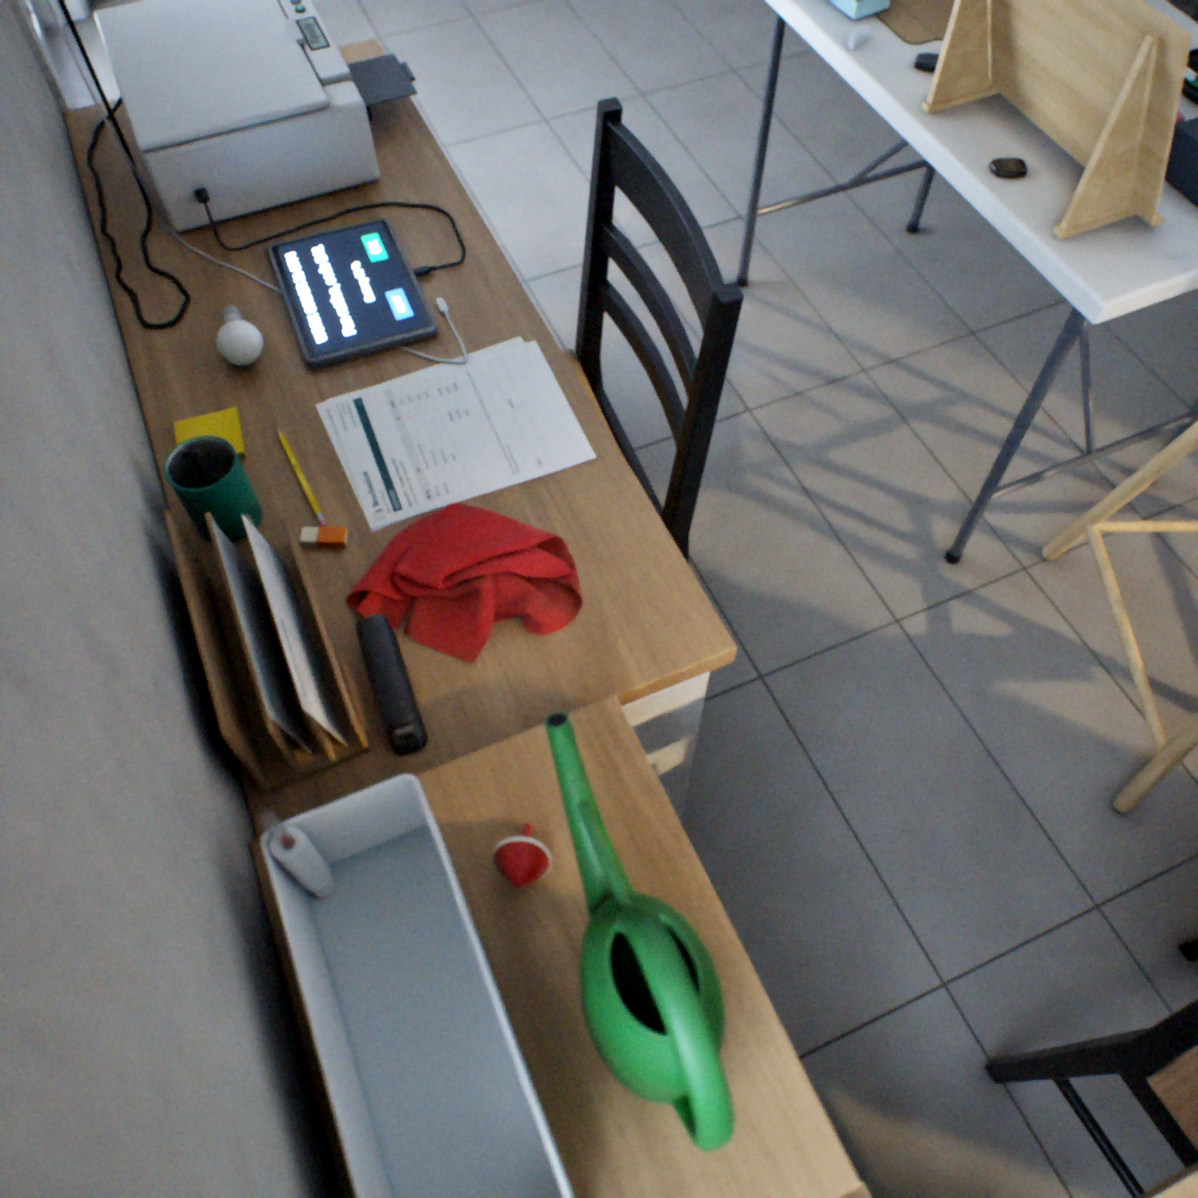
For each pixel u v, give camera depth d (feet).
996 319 7.908
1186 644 6.336
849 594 6.541
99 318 3.906
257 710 3.320
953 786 5.834
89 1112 1.348
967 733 6.013
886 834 5.682
